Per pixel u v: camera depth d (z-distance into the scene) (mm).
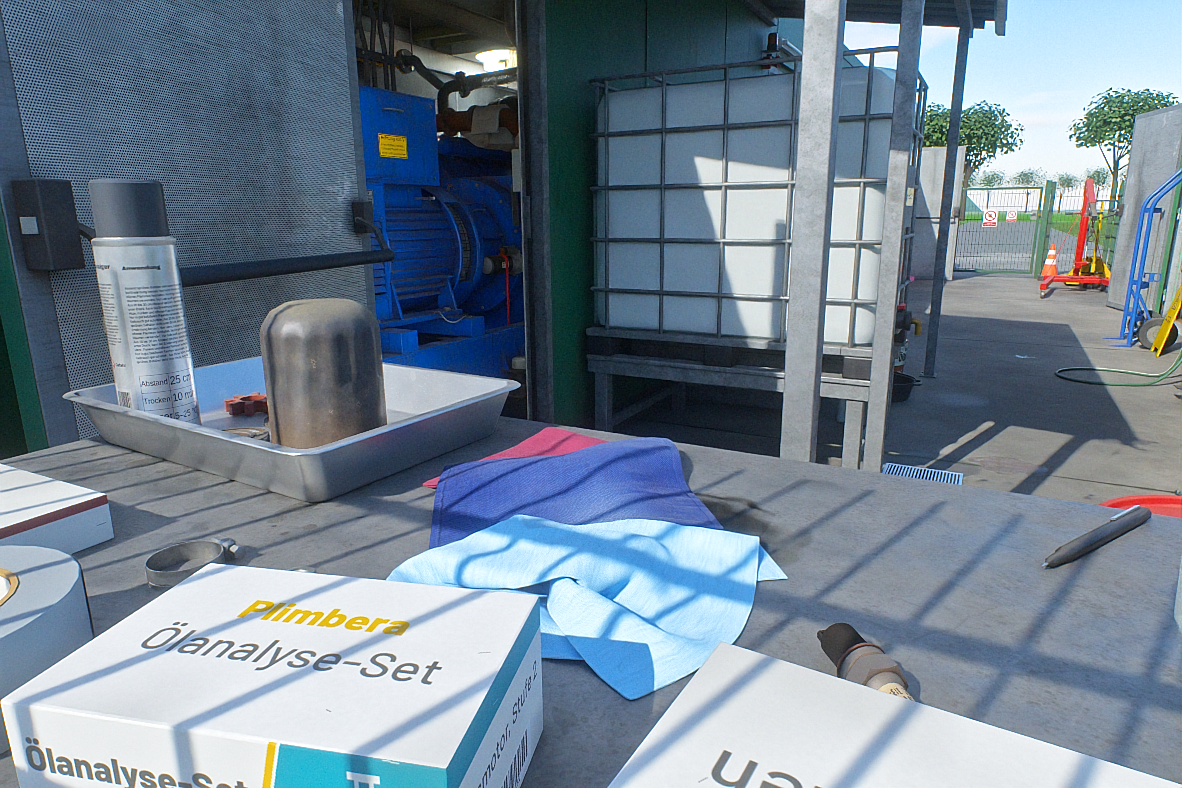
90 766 227
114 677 239
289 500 551
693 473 600
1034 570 434
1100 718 307
